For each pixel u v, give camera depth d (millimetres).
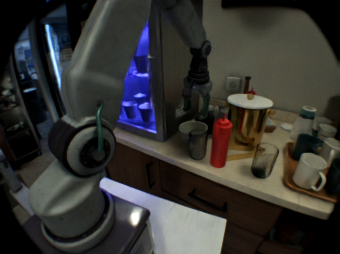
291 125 781
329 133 549
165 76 552
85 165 195
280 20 670
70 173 199
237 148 615
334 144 497
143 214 267
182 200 705
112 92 216
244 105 544
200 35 372
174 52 562
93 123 202
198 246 398
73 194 198
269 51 760
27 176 1709
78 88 178
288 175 466
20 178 1661
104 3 180
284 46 712
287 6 620
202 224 456
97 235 213
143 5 217
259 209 490
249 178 482
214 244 400
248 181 471
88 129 193
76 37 678
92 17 188
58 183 188
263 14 700
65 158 181
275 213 461
